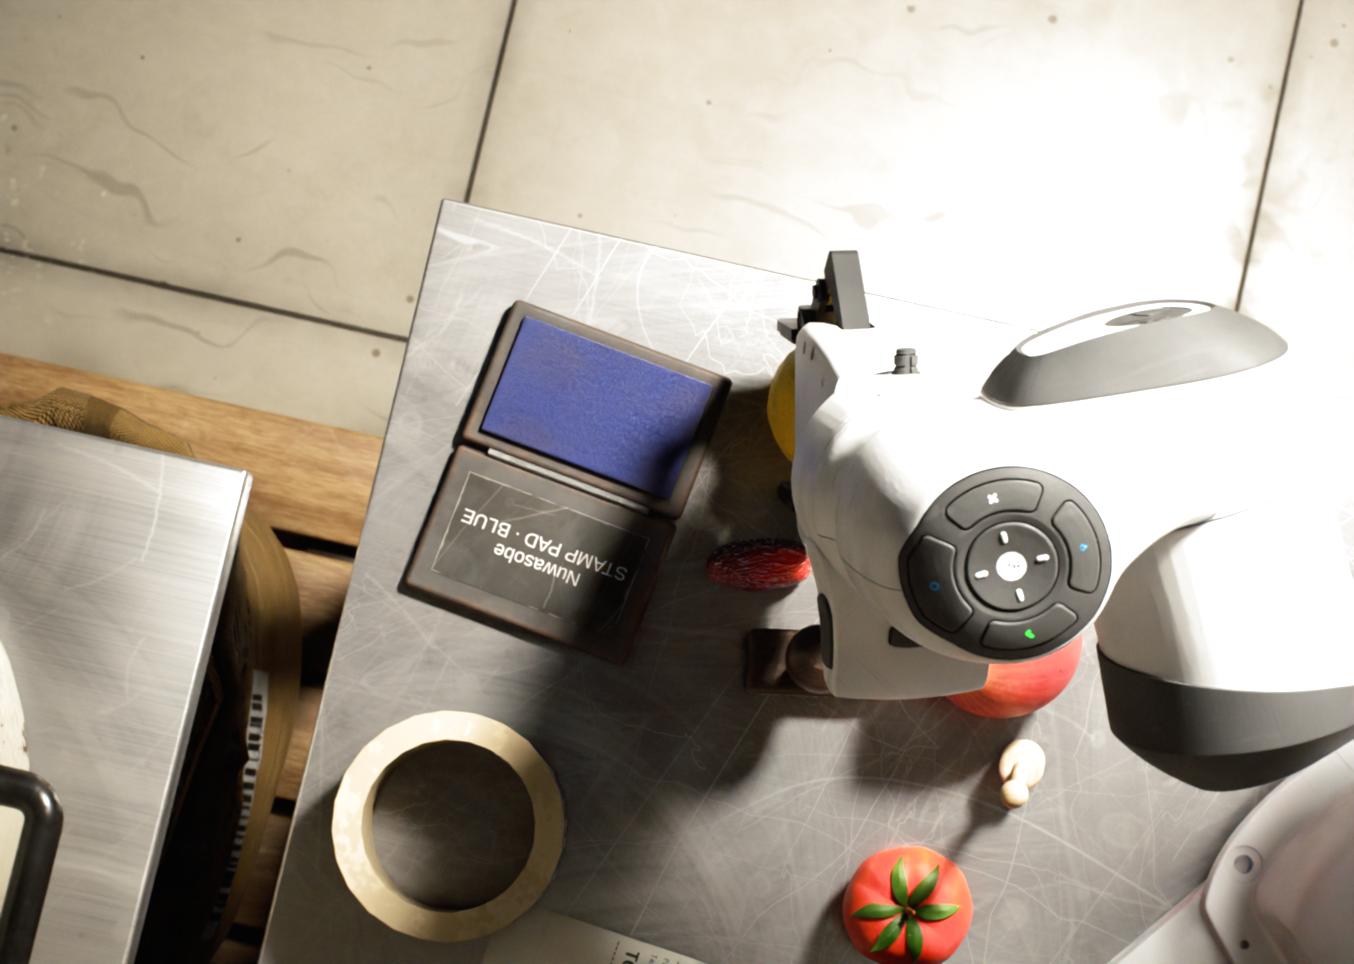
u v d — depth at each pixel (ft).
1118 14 7.480
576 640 4.442
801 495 3.711
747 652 4.444
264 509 7.004
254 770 6.321
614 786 4.443
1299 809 4.381
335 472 7.016
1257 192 7.438
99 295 7.356
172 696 4.379
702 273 4.528
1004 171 7.431
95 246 7.369
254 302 7.362
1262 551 3.395
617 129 7.424
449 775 4.440
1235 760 3.453
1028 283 7.402
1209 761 3.464
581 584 4.450
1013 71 7.459
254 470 7.013
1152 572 3.418
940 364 4.520
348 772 4.281
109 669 4.382
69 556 4.398
